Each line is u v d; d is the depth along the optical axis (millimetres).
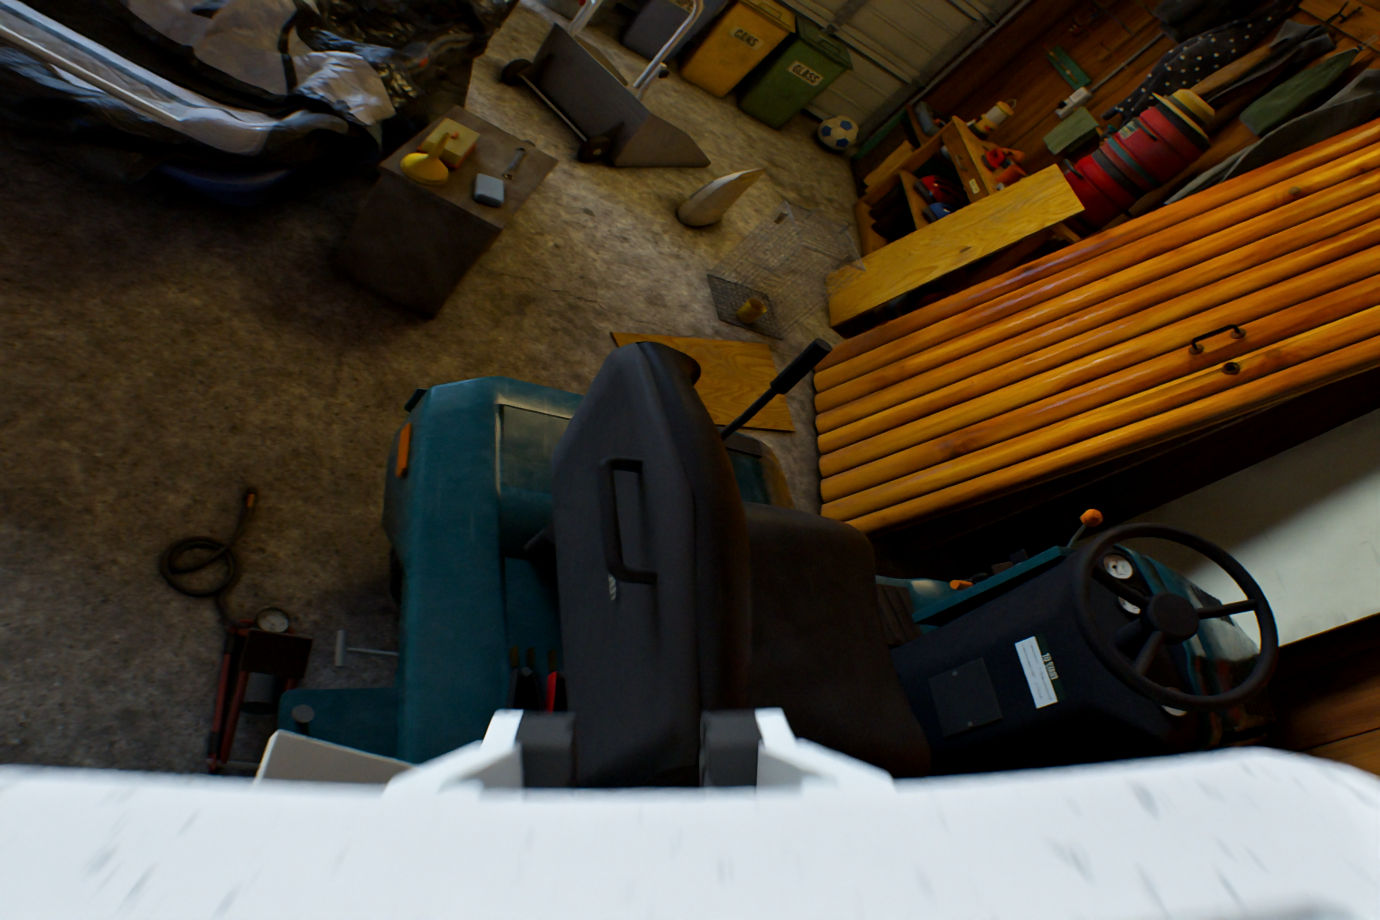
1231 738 1688
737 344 2703
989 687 1426
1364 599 1631
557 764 137
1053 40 4026
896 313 3347
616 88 2784
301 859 84
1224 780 106
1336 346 1741
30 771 1023
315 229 1965
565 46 2828
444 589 931
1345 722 1650
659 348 806
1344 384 2014
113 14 1543
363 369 1810
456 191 1760
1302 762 108
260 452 1546
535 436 1123
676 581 636
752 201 3451
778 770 136
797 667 974
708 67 3857
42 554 1198
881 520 2265
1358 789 97
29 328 1388
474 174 1834
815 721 929
